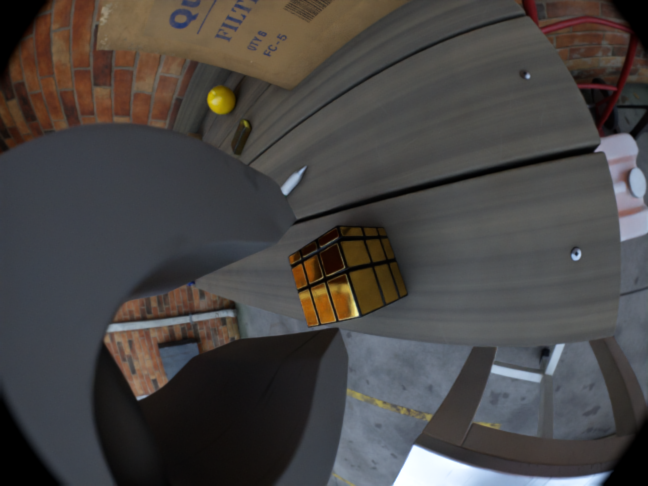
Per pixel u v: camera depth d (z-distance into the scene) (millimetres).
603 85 172
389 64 170
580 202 76
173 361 1844
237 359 69
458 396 171
